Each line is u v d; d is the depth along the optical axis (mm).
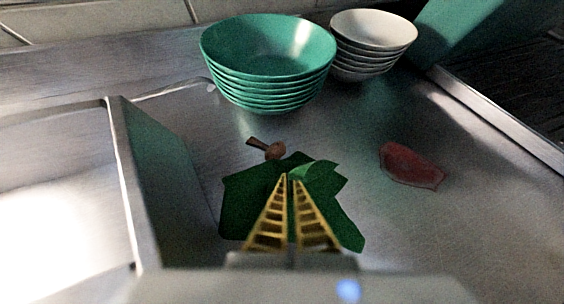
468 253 200
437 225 212
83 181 209
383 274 57
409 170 245
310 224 104
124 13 222
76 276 166
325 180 223
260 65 234
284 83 168
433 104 311
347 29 282
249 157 242
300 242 89
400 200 225
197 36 265
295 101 216
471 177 246
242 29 215
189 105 280
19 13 191
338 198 222
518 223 219
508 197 235
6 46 212
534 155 270
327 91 313
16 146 146
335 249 88
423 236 206
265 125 270
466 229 212
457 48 306
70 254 174
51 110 135
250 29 218
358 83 327
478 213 222
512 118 268
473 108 303
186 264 113
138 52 257
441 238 206
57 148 165
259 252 83
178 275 55
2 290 159
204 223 170
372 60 245
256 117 276
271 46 236
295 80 173
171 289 52
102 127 160
